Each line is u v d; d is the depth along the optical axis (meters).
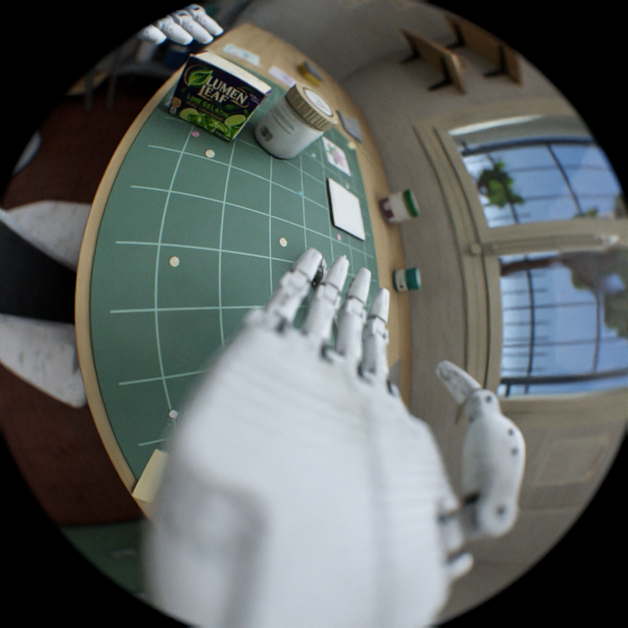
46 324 0.102
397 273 0.430
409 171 0.508
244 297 0.157
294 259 0.201
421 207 0.507
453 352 0.473
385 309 0.122
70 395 0.169
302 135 0.149
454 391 0.074
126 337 0.085
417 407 0.552
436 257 0.497
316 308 0.093
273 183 0.181
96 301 0.069
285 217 0.193
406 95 0.402
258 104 0.095
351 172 0.328
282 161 0.191
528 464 0.217
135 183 0.079
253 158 0.159
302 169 0.217
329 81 0.353
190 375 0.118
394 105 0.459
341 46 0.324
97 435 0.337
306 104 0.109
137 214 0.086
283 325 0.070
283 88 0.192
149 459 0.080
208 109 0.089
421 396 0.544
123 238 0.081
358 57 0.398
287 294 0.084
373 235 0.375
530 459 0.218
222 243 0.141
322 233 0.240
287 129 0.139
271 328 0.066
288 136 0.148
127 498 0.319
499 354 0.356
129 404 0.080
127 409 0.078
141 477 0.069
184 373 0.115
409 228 0.549
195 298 0.125
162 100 0.066
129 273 0.087
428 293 0.527
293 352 0.054
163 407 0.099
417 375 0.558
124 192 0.075
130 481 0.062
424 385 0.539
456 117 0.296
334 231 0.261
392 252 0.461
